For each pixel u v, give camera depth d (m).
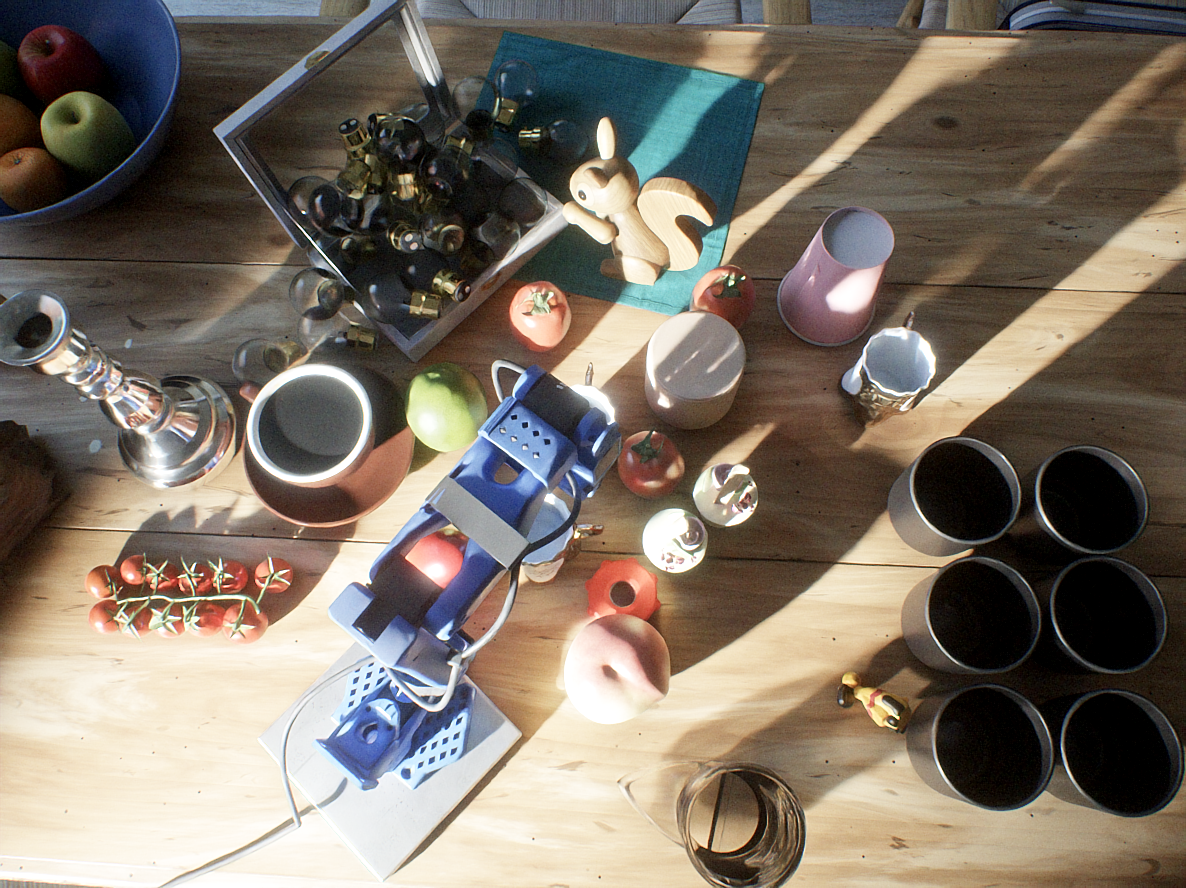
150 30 0.878
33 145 0.850
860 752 0.697
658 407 0.758
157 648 0.739
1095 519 0.726
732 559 0.749
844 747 0.699
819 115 0.888
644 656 0.654
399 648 0.473
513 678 0.723
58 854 0.690
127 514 0.777
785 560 0.750
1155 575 0.735
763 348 0.810
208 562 0.761
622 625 0.669
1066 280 0.822
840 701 0.695
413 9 0.747
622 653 0.654
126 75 0.910
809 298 0.766
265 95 0.707
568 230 0.853
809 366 0.803
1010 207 0.848
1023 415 0.782
